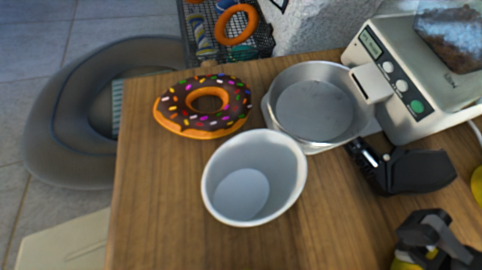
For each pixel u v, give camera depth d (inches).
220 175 11.70
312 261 11.41
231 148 10.71
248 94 14.59
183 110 13.15
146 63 43.87
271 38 28.17
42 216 31.20
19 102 38.46
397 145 16.20
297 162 10.78
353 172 14.35
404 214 13.56
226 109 13.75
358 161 14.40
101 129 36.27
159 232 10.89
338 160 14.61
